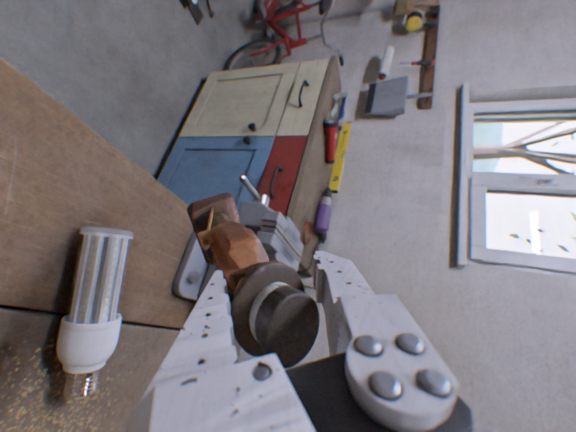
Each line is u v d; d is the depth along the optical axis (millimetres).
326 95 1188
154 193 336
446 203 1278
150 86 1278
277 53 1628
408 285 1178
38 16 874
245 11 1907
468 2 1789
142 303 337
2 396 221
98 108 1075
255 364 62
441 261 1179
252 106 1315
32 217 225
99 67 1061
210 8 1567
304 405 57
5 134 205
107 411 310
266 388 57
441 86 1569
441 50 1684
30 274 229
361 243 1318
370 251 1289
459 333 1053
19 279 222
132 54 1179
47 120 227
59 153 238
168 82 1370
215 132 1302
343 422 54
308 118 1160
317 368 66
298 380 63
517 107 1459
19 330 226
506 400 935
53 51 921
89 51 1022
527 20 1587
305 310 103
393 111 1504
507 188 1292
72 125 245
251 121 1271
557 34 1487
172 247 373
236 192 1115
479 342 1023
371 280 1232
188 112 1518
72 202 252
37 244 231
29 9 852
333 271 115
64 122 239
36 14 869
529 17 1592
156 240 347
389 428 53
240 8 1850
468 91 1456
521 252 1152
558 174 1258
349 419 55
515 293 1054
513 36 1568
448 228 1228
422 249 1223
